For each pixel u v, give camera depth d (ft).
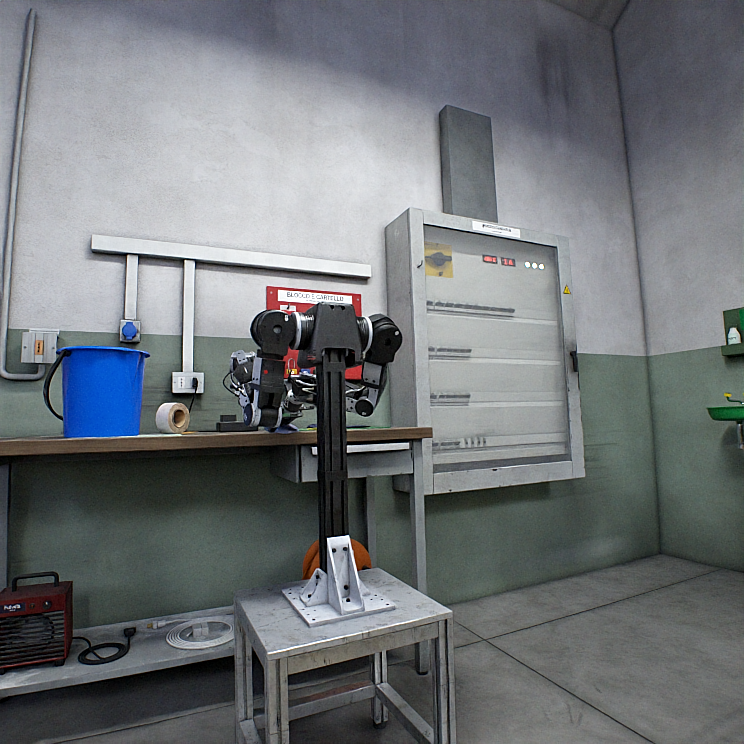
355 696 4.564
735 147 8.807
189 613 6.024
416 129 8.528
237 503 6.602
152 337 6.369
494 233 7.904
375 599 3.961
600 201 10.402
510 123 9.517
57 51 6.200
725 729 4.310
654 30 10.293
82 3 6.386
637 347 10.401
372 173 8.050
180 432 5.307
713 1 9.089
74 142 6.192
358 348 4.154
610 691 5.104
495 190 8.717
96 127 6.324
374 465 5.664
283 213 7.319
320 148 7.695
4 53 5.926
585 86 10.646
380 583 4.446
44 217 5.964
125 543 5.977
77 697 5.196
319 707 4.405
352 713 4.913
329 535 3.972
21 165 5.905
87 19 6.396
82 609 5.697
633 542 9.746
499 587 8.251
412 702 5.084
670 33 9.951
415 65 8.679
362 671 5.772
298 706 4.324
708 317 9.293
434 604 3.899
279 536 6.792
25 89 5.932
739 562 8.632
